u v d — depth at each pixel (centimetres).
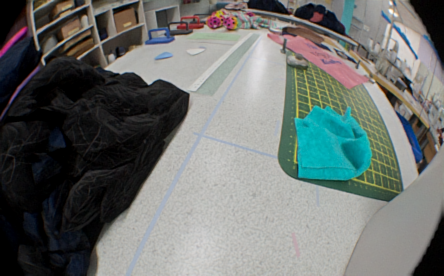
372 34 192.2
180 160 17.9
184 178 16.5
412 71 182.2
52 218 6.0
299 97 25.0
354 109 24.0
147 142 15.1
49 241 5.5
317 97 25.4
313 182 15.3
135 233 12.3
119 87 17.3
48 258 5.1
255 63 33.6
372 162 16.0
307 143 17.5
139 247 11.4
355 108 24.3
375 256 5.0
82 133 9.9
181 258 11.2
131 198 14.2
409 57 173.0
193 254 11.5
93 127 10.9
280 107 23.5
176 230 13.0
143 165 15.3
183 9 230.5
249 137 19.8
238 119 21.8
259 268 10.4
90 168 10.9
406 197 5.4
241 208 14.4
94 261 9.1
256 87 26.9
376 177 14.3
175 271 10.3
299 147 17.6
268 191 15.4
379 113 24.1
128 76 23.2
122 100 16.3
